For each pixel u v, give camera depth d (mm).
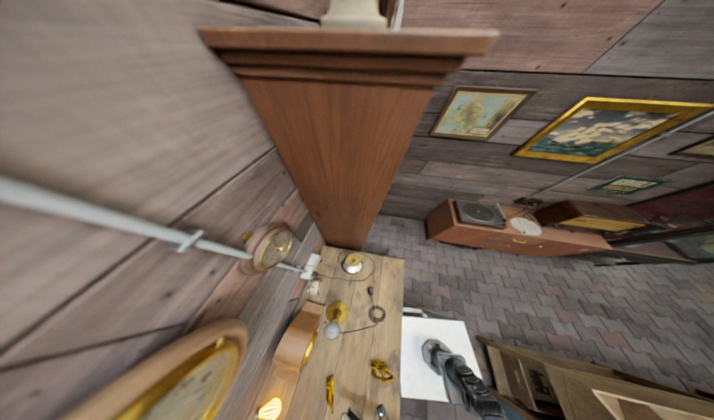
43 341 130
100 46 120
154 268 190
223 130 226
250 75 217
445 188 1476
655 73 620
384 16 355
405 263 1767
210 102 201
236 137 249
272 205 393
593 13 529
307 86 220
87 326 151
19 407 127
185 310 243
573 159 972
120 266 164
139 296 183
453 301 1514
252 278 393
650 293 1596
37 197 102
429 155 1174
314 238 849
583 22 548
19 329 118
